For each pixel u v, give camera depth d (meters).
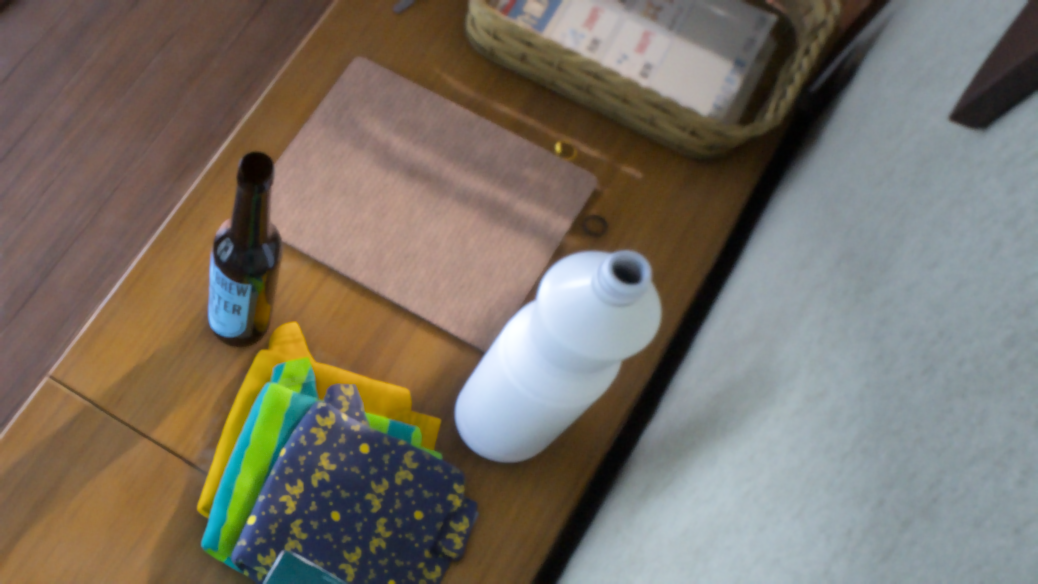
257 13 2.100
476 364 0.850
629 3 0.940
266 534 0.769
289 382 0.821
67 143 2.008
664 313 0.862
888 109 0.692
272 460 0.803
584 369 0.646
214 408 0.843
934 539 0.313
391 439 0.806
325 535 0.775
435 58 0.950
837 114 0.841
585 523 0.835
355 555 0.776
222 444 0.820
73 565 0.802
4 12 2.113
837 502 0.398
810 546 0.398
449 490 0.804
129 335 0.865
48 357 1.862
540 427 0.728
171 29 2.091
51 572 0.801
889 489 0.362
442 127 0.921
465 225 0.889
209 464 0.827
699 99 0.905
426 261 0.878
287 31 2.084
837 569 0.364
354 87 0.937
